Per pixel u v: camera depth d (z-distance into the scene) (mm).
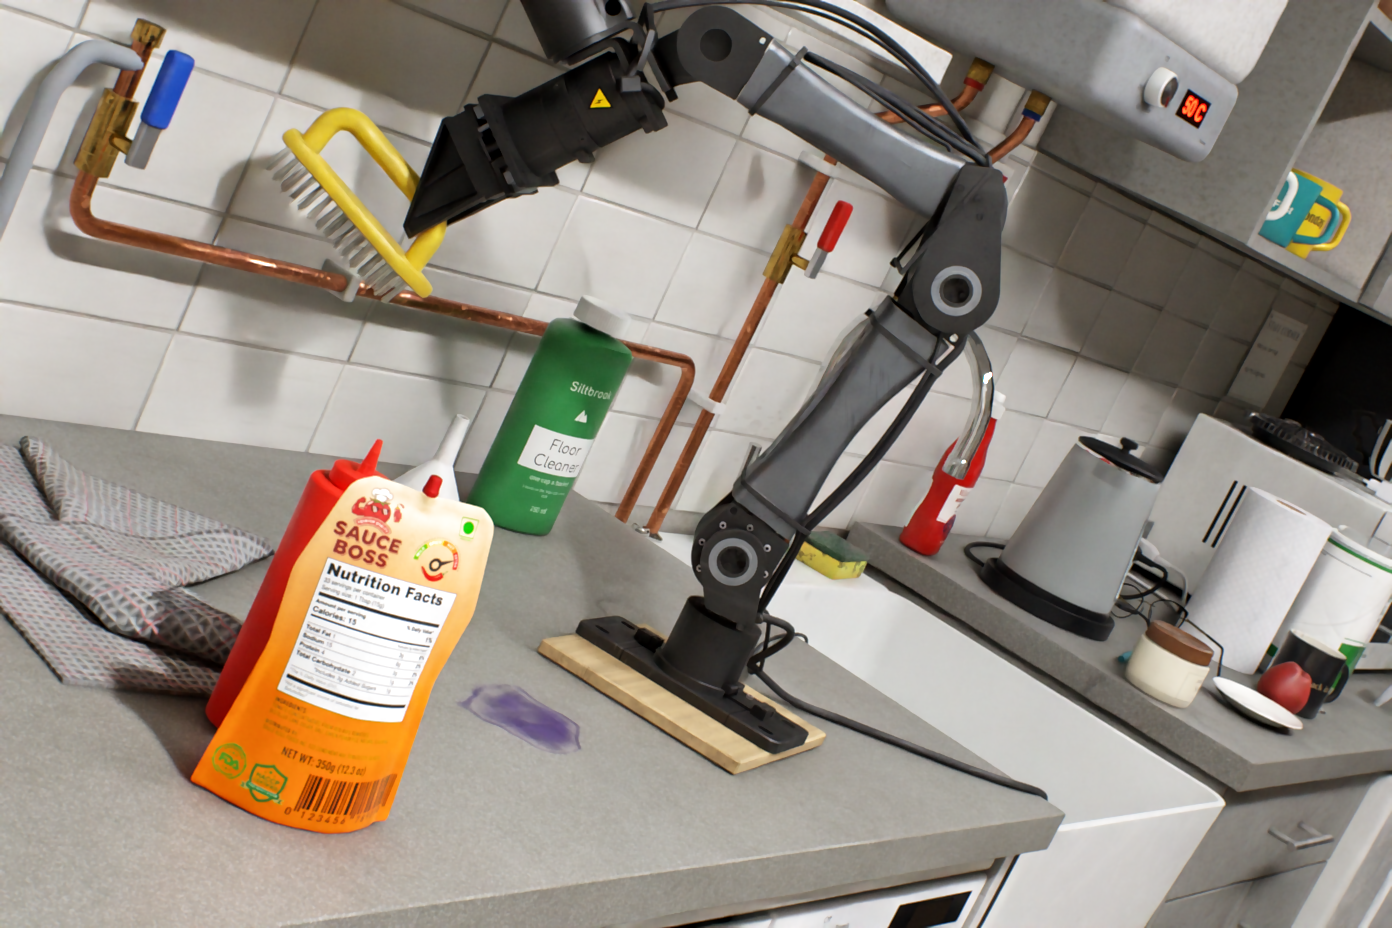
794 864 1501
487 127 1592
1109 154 2620
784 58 1582
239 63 1638
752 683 1837
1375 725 3069
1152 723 2517
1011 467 3058
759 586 1641
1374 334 3796
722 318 2310
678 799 1485
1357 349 3809
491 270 1980
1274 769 2529
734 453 2462
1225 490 3338
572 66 1931
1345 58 2482
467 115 1604
